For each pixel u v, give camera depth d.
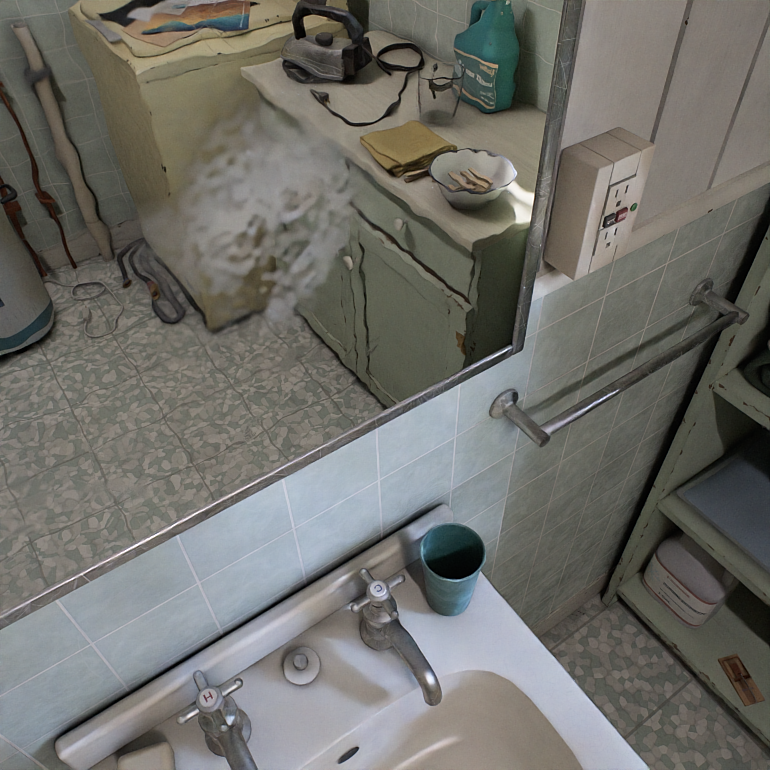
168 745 0.721
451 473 0.858
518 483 1.000
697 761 1.439
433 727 0.859
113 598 0.622
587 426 1.019
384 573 0.852
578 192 0.613
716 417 1.224
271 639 0.785
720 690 1.441
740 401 1.071
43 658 0.616
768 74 0.730
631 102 0.627
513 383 0.809
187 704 0.763
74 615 0.605
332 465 0.695
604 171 0.588
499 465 0.925
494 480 0.945
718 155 0.781
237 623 0.777
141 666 0.717
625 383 0.833
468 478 0.894
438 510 0.868
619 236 0.663
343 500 0.748
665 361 0.859
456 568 0.853
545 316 0.759
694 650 1.500
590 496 1.224
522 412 0.802
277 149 0.302
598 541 1.431
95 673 0.677
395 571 0.867
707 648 1.502
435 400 0.733
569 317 0.791
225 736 0.692
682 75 0.646
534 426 0.786
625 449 1.179
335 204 0.339
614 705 1.519
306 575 0.802
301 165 0.314
